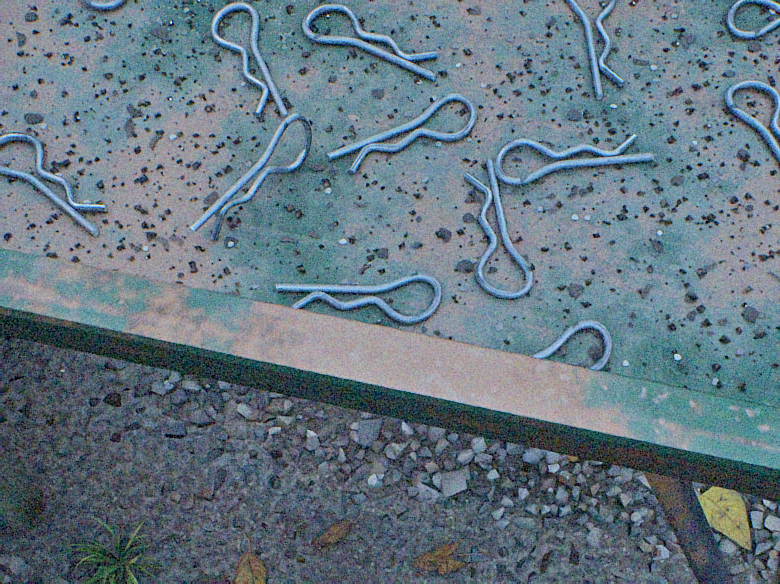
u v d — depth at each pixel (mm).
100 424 875
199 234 505
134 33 543
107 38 543
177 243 504
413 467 860
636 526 839
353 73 534
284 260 500
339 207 509
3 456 867
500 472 861
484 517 847
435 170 515
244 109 528
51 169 516
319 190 511
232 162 518
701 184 510
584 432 217
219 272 498
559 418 216
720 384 475
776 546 835
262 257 501
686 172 512
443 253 500
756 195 508
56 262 229
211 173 516
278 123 525
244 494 853
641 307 489
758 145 517
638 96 527
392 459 867
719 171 511
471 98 528
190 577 832
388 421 876
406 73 533
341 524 841
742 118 518
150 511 850
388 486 858
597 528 841
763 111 523
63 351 898
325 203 510
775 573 829
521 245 501
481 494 849
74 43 542
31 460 866
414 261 499
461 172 514
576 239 501
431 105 522
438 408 361
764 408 216
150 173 516
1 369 892
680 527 553
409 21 543
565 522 846
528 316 489
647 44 537
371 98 529
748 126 520
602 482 857
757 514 840
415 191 511
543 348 483
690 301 489
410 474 862
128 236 505
